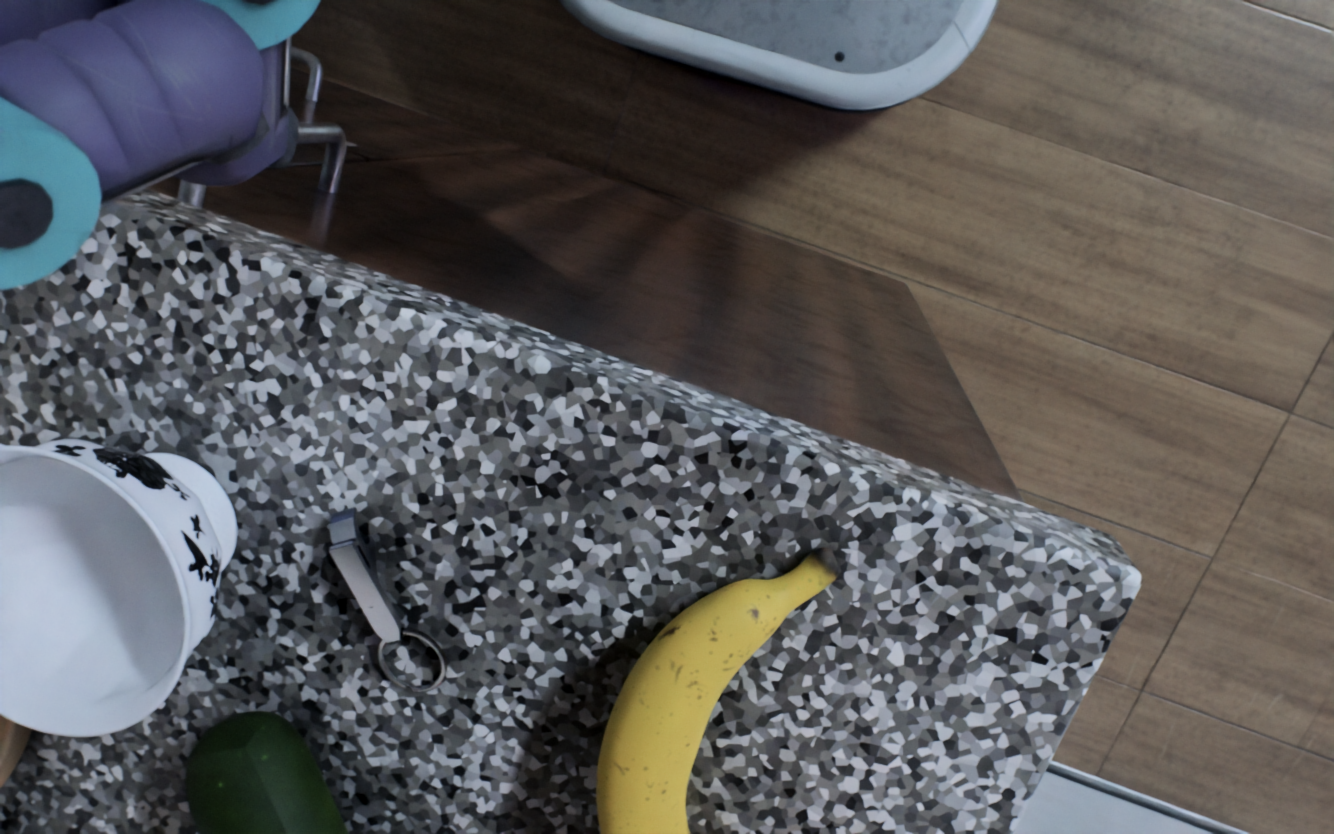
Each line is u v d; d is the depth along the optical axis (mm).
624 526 374
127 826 445
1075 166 1158
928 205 1191
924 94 1161
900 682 375
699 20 942
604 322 527
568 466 371
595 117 1220
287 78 102
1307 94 1105
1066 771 1351
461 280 513
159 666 367
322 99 989
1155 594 1273
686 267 762
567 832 413
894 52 926
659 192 1233
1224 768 1320
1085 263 1183
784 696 383
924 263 1209
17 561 373
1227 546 1245
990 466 505
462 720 406
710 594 361
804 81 946
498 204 756
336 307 368
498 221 693
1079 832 1239
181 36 83
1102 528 1261
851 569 366
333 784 423
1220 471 1223
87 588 386
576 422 367
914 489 360
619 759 356
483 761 410
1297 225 1141
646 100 1206
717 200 1225
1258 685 1285
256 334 375
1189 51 1111
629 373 381
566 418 367
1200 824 1343
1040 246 1185
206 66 84
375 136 875
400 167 769
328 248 489
